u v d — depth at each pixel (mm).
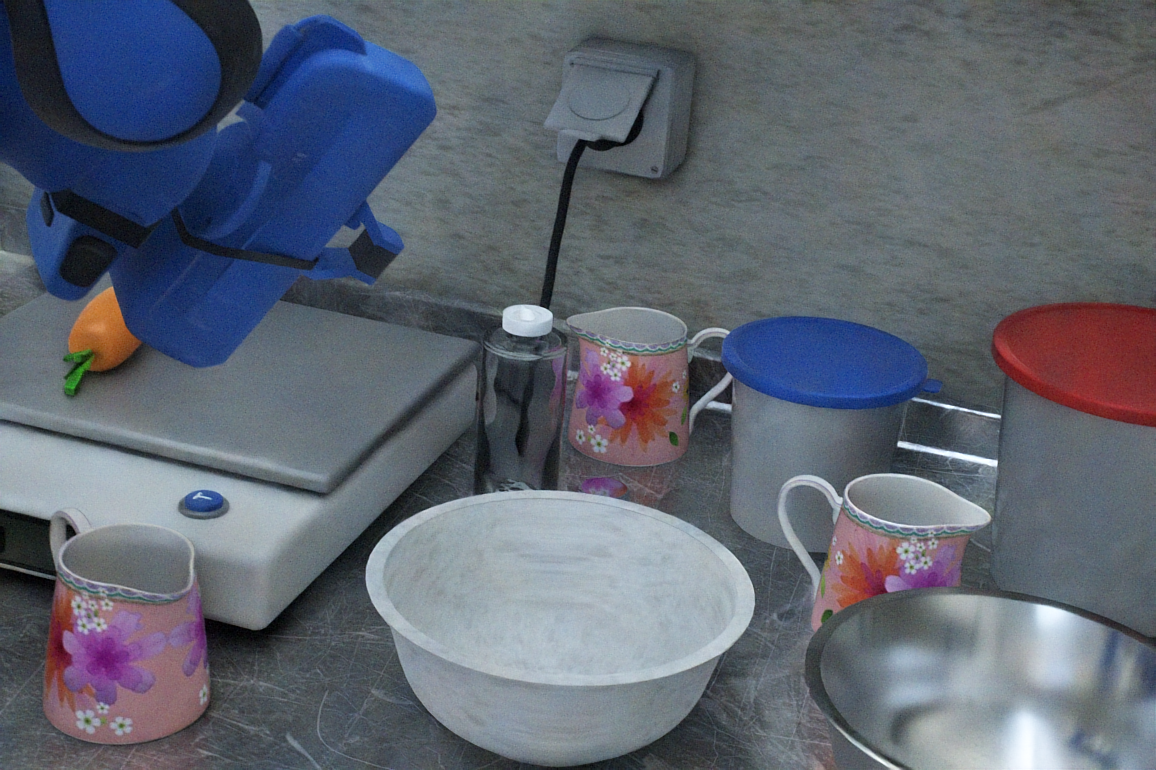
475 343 1407
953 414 1459
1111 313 1315
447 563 1153
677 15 1438
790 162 1448
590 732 1027
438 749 1087
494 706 1021
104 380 1306
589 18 1461
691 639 1135
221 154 1045
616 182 1499
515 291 1560
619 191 1501
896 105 1408
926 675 1111
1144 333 1287
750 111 1445
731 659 1193
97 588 1044
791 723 1136
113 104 838
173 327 1070
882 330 1470
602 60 1412
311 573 1205
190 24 831
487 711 1025
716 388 1437
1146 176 1369
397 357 1374
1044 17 1355
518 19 1480
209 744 1077
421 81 1040
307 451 1233
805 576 1291
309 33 1002
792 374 1287
